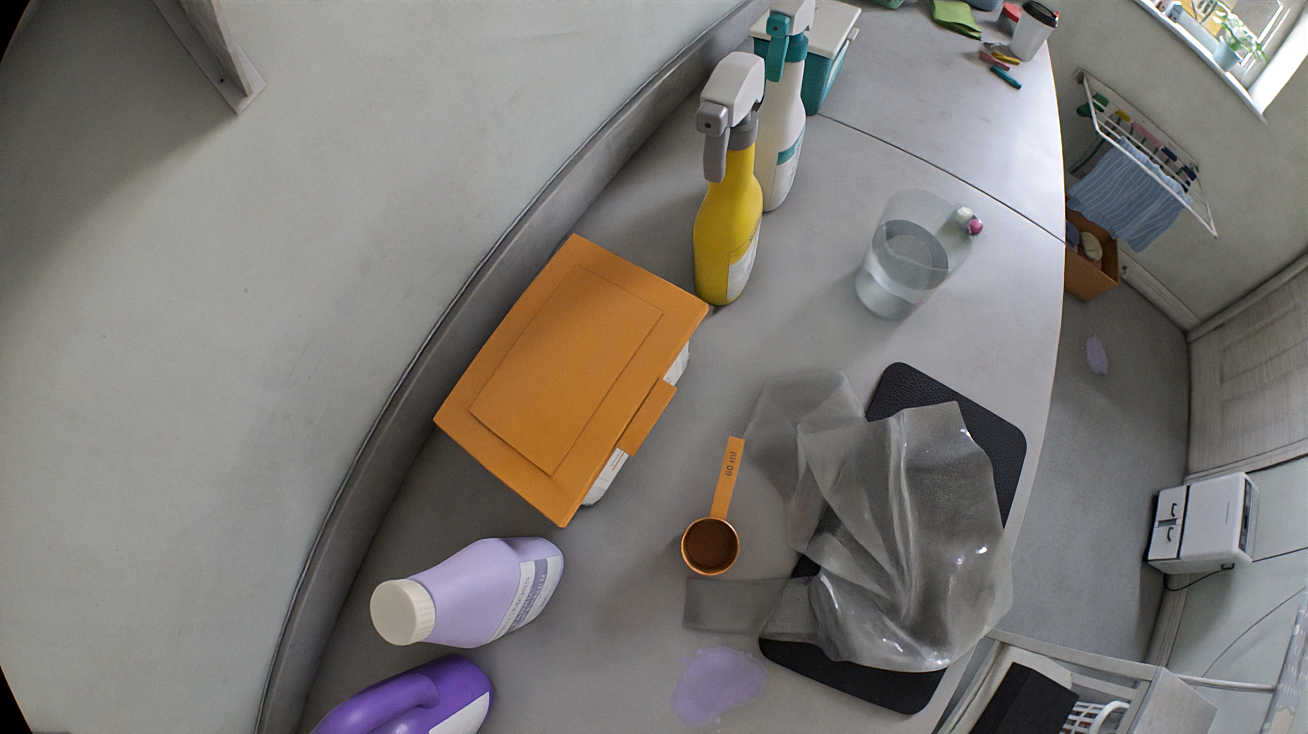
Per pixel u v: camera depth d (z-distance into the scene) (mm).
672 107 568
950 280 473
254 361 207
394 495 393
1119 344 1404
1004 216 510
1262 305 865
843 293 467
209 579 183
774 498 395
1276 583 450
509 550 282
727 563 353
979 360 437
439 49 237
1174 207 860
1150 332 1422
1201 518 839
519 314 343
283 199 187
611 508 394
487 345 334
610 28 386
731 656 344
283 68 141
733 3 573
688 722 322
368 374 324
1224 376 1080
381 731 185
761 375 437
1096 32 820
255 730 214
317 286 241
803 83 516
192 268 140
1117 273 1283
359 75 193
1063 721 682
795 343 448
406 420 375
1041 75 668
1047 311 458
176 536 152
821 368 438
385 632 170
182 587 154
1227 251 961
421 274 340
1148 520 1132
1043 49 723
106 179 62
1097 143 1030
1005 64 652
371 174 245
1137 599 1025
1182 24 589
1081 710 821
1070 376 1362
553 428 308
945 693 317
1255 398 845
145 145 80
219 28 67
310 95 169
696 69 567
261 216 176
